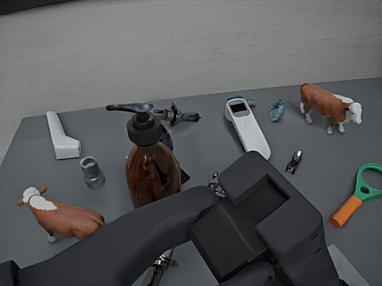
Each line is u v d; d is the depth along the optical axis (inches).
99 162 20.88
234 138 21.66
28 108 26.61
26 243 16.07
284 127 22.12
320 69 26.76
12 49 23.09
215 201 5.88
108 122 24.40
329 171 18.38
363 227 14.97
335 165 18.71
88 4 21.69
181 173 19.01
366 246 14.08
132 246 5.12
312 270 5.66
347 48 25.58
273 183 5.37
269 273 4.70
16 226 17.02
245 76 26.64
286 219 4.65
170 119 22.32
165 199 5.93
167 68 25.56
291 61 26.06
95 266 4.81
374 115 22.28
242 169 5.57
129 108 12.53
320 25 24.11
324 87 25.89
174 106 22.50
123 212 17.45
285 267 5.02
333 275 5.99
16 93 25.56
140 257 5.17
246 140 19.72
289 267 4.96
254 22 23.65
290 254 4.45
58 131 21.69
